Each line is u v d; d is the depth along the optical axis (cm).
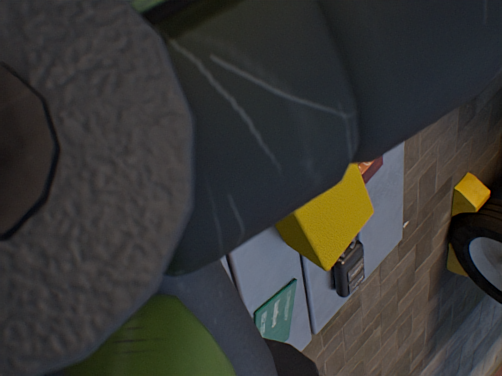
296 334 94.9
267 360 6.8
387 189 93.4
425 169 322.6
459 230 368.9
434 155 322.2
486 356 572.7
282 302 87.1
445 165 336.4
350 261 91.5
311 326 98.1
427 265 381.9
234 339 6.4
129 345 5.3
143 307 5.6
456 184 356.8
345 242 79.1
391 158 90.0
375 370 403.2
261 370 6.6
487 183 386.9
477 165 364.5
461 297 451.6
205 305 6.1
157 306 5.6
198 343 5.6
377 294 352.5
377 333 377.7
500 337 575.4
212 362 5.7
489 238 357.8
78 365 5.2
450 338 477.6
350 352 363.5
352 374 380.5
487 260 382.9
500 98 344.3
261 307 84.6
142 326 5.5
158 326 5.5
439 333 454.7
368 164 84.6
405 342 416.5
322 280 92.7
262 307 84.6
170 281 5.9
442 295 423.5
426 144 310.9
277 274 83.7
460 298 451.1
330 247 77.1
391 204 96.4
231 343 6.3
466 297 459.2
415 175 318.2
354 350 366.1
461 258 383.3
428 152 316.3
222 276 6.5
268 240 78.7
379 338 383.4
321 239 74.9
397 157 91.1
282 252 82.1
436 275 399.3
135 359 5.2
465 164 352.7
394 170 92.2
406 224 336.7
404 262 357.2
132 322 5.5
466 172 358.6
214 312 6.2
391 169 91.5
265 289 83.4
